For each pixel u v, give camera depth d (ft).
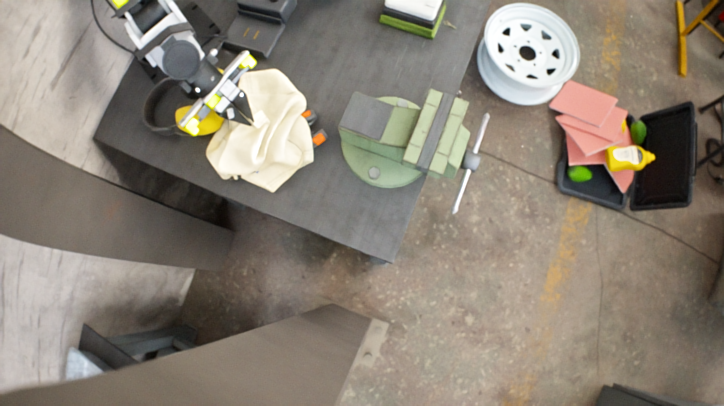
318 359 1.865
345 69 2.561
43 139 1.986
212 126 2.327
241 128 2.343
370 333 4.800
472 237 5.053
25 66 1.484
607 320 4.836
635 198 4.989
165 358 1.056
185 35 1.805
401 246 5.040
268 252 5.037
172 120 2.514
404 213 2.388
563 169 5.108
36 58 1.584
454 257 5.010
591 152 4.740
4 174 1.376
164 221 3.365
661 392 4.618
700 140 5.290
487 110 5.361
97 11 2.016
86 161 2.533
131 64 2.607
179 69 1.739
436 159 1.990
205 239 4.291
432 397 4.700
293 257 5.024
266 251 5.039
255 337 1.783
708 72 5.532
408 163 2.003
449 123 2.021
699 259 4.955
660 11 5.742
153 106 2.499
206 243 4.347
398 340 4.832
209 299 4.930
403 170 2.359
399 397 4.704
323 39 2.606
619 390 4.273
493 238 5.049
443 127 2.024
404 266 4.995
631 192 5.021
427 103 2.045
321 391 1.404
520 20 5.222
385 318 4.882
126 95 2.559
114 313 3.440
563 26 5.053
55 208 1.983
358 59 2.574
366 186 2.419
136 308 3.838
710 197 5.122
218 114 2.209
